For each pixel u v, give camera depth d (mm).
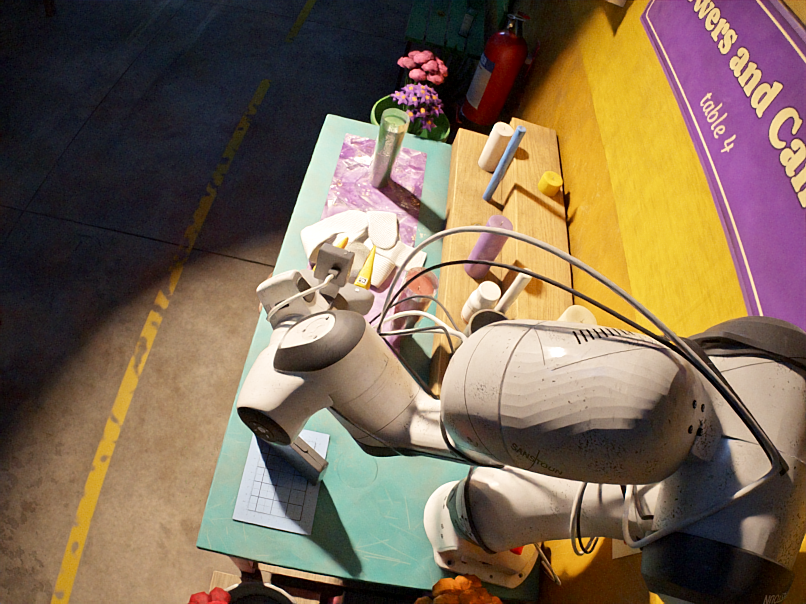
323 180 1258
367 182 1282
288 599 1104
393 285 509
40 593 1254
